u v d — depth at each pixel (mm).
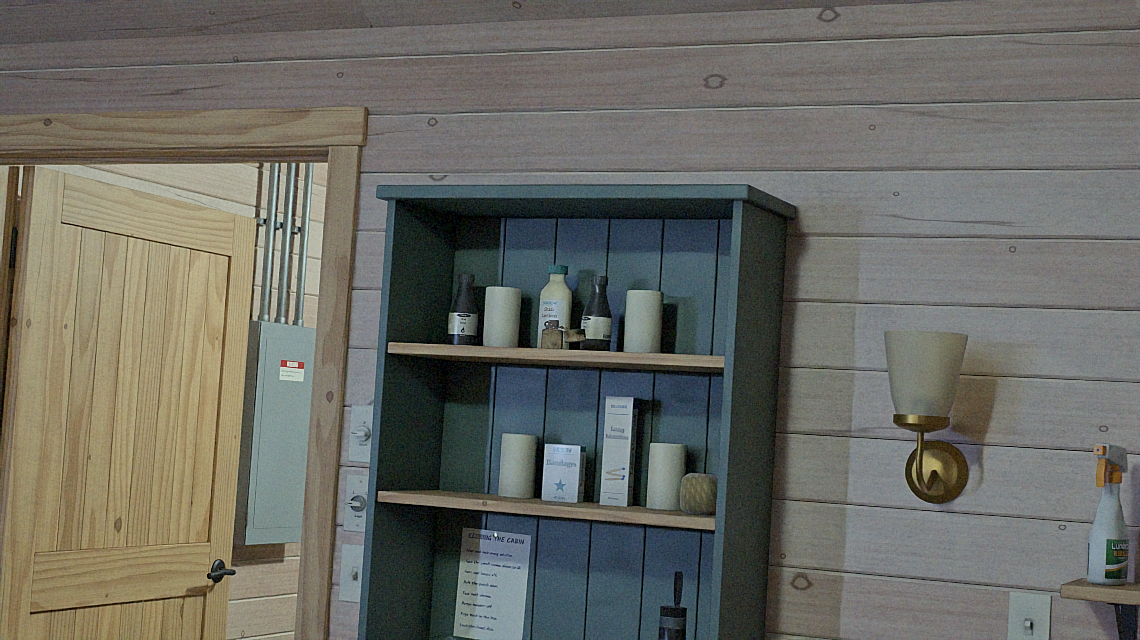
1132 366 2955
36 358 4200
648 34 3374
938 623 3054
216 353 4904
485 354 3188
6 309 4169
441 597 3445
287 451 5420
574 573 3332
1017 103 3071
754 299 3070
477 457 3438
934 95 3133
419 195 3245
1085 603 2955
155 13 3788
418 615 3412
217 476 4911
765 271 3119
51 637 4299
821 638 3149
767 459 3161
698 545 3234
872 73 3183
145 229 4573
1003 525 3022
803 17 3247
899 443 3108
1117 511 2834
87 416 4397
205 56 3805
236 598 5375
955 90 3118
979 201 3084
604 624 3298
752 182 3262
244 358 5016
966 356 3071
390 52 3611
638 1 3349
